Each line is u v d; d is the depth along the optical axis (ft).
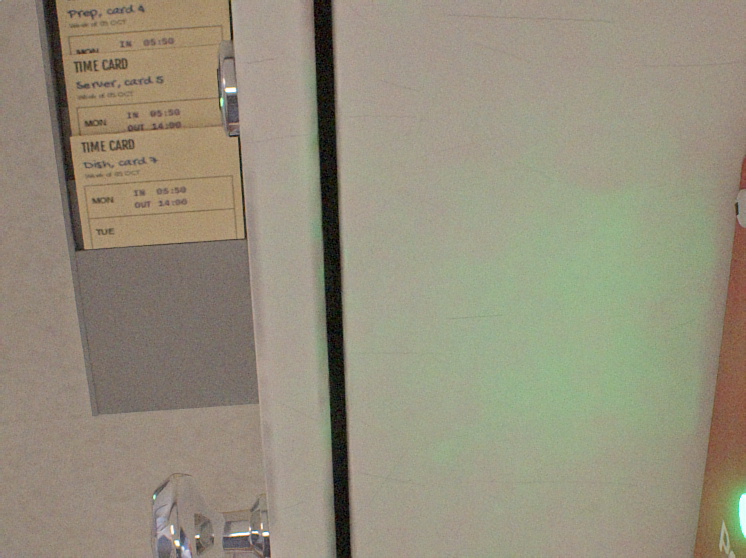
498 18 1.231
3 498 3.713
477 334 1.391
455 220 1.326
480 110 1.273
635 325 1.400
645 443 1.474
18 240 3.341
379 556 1.521
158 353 3.371
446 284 1.360
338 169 1.316
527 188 1.315
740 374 1.307
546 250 1.350
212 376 3.415
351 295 1.358
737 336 1.309
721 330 1.411
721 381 1.364
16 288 3.405
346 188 1.301
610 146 1.301
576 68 1.260
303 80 1.251
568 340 1.402
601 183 1.319
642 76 1.268
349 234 1.325
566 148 1.298
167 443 3.664
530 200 1.322
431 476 1.473
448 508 1.496
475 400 1.429
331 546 1.518
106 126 3.120
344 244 1.331
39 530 3.775
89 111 3.099
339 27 1.224
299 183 1.300
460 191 1.312
